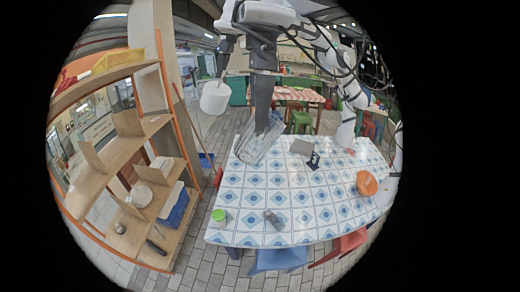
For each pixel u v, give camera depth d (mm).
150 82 888
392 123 1076
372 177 338
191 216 1209
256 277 617
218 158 1955
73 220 149
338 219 318
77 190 303
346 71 406
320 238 290
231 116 3182
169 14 732
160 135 1149
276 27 137
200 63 8775
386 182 218
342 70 422
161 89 908
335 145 688
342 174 491
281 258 452
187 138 1330
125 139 663
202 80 3788
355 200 344
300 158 660
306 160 638
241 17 129
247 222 425
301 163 628
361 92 416
